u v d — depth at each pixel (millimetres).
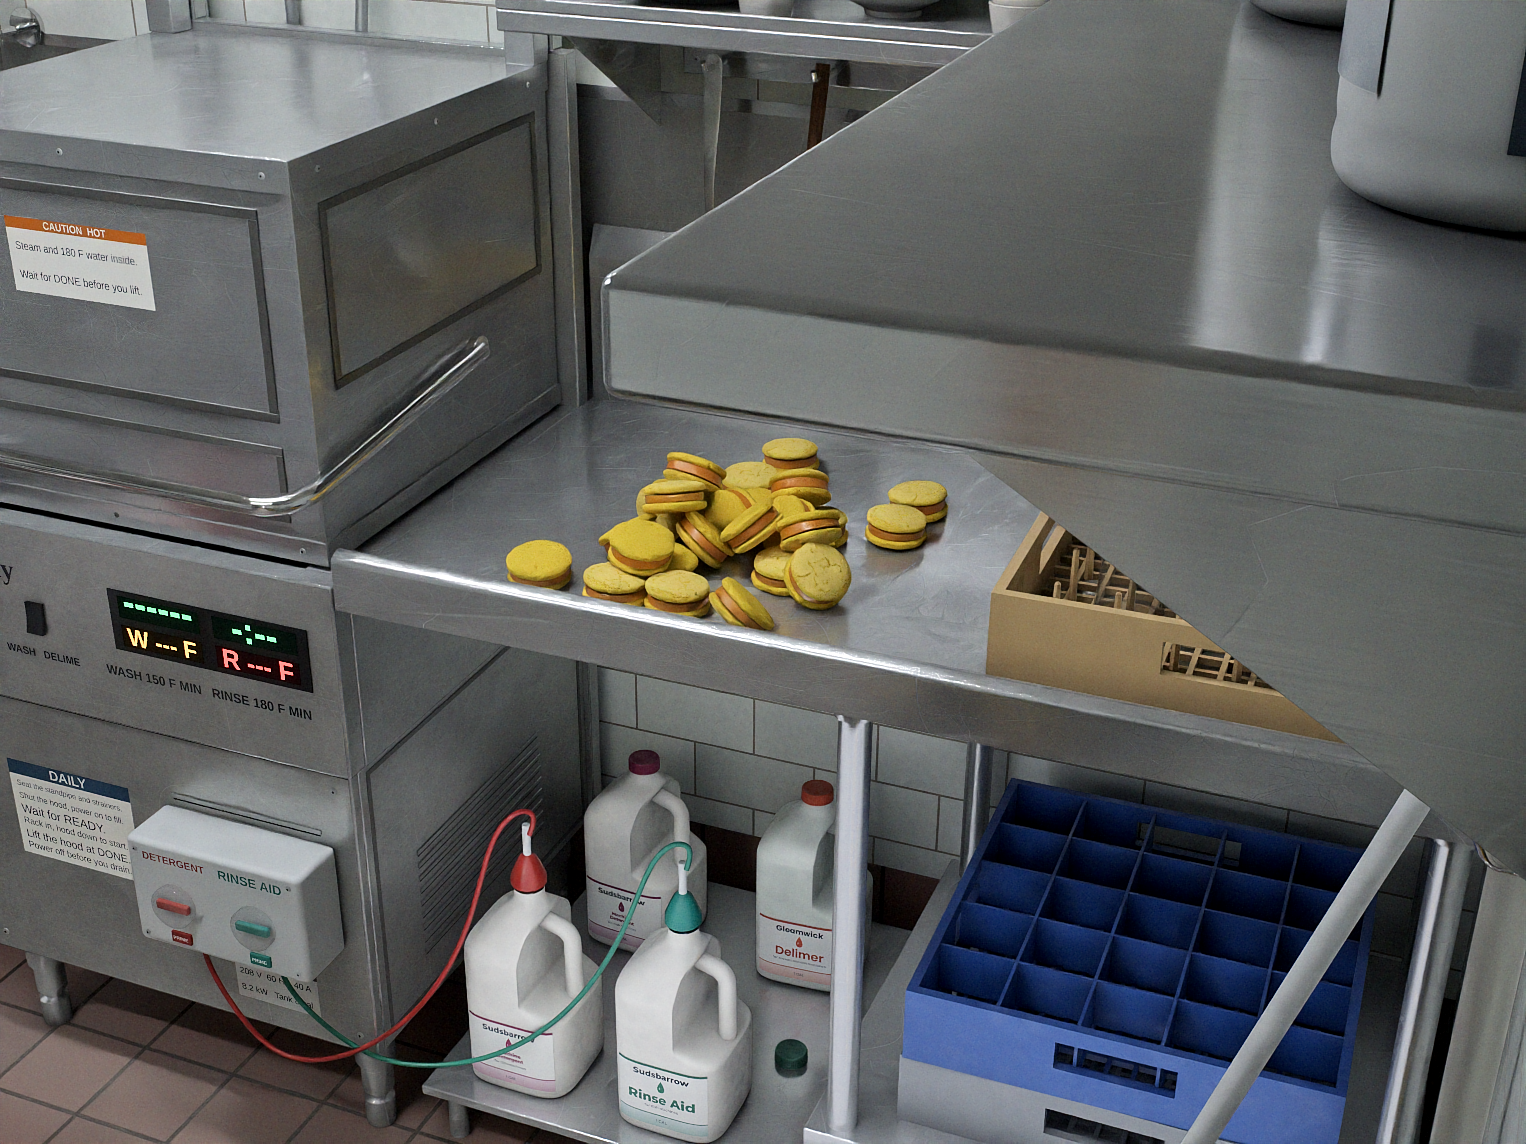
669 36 2119
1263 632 285
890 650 2058
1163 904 2395
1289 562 279
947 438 270
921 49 2017
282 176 2025
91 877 2587
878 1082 2373
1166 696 1939
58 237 2181
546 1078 2503
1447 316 265
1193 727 1845
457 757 2575
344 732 2277
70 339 2239
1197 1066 2116
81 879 2596
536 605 2087
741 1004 2498
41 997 2797
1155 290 275
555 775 2881
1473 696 277
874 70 2407
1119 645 1934
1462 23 289
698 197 2586
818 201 318
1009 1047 2201
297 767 2348
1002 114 378
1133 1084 2167
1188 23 471
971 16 2161
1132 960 2332
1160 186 328
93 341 2227
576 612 2070
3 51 2933
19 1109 2651
